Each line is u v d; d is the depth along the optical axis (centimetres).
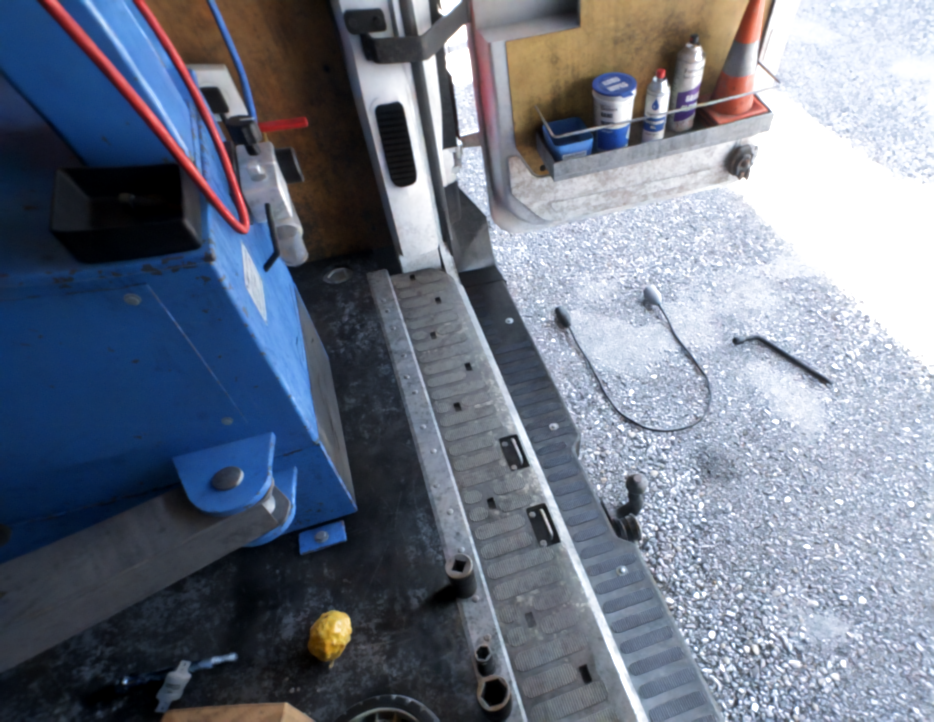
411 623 98.5
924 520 170.2
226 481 80.7
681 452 186.2
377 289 151.6
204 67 120.9
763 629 151.9
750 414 194.5
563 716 90.0
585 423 193.0
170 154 69.7
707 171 171.0
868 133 303.7
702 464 183.2
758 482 178.3
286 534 109.1
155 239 61.3
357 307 147.7
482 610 99.5
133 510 80.9
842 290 231.7
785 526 169.5
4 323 63.7
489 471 117.4
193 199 66.0
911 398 197.9
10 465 76.8
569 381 205.3
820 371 206.0
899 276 235.9
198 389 76.3
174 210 66.6
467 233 165.6
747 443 187.2
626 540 122.5
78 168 65.5
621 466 182.8
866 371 205.7
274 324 85.5
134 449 80.5
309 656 95.7
